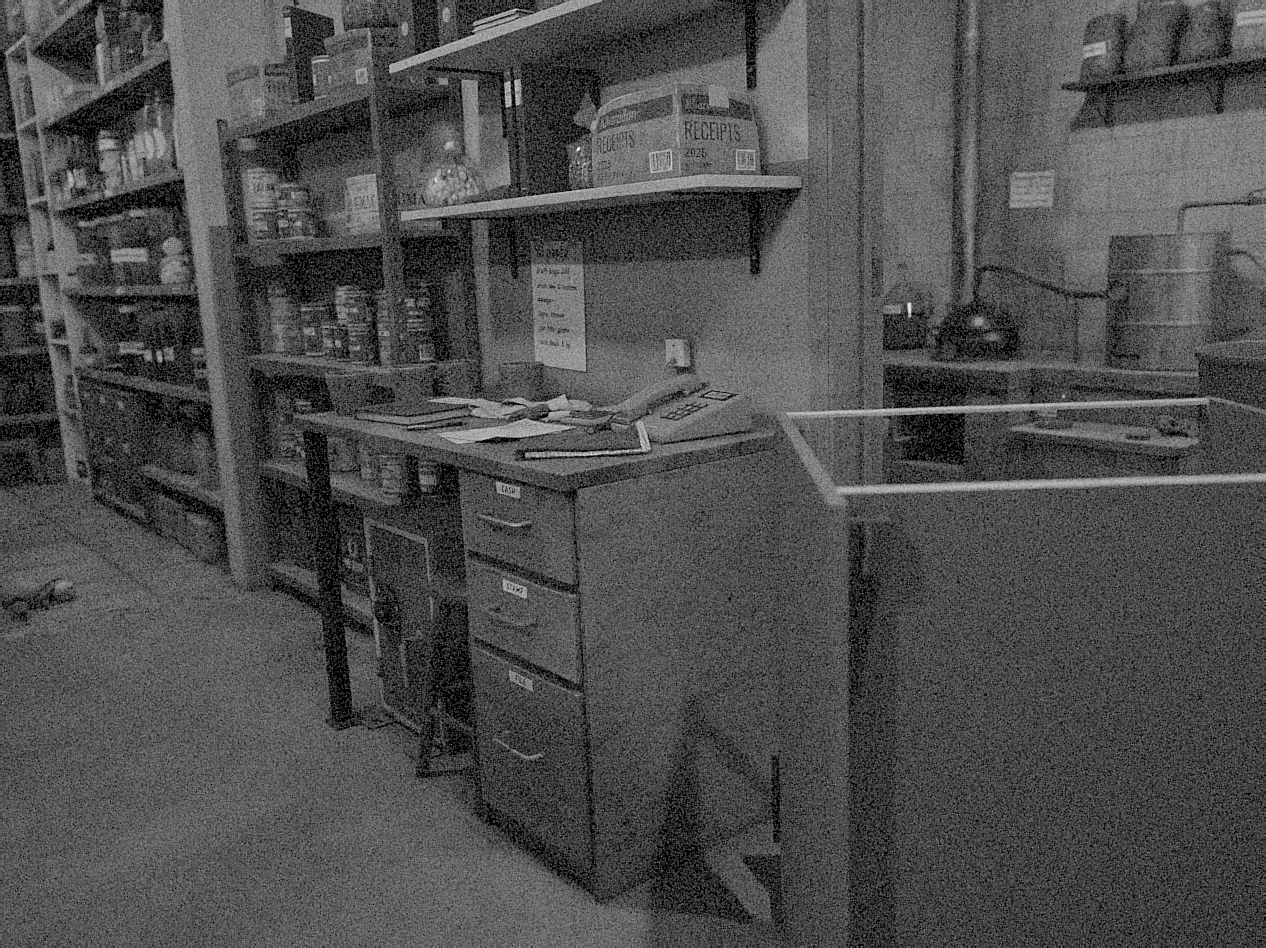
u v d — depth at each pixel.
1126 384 4.017
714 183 1.809
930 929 1.074
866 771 1.044
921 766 1.041
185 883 1.969
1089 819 1.044
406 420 2.274
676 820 1.943
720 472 1.904
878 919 1.074
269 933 1.809
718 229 2.128
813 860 1.160
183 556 4.279
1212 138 4.227
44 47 5.005
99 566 4.181
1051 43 4.666
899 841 1.057
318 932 1.807
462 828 2.122
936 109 5.151
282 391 3.615
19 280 5.694
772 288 2.042
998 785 1.041
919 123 5.235
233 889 1.943
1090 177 4.627
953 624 1.011
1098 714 1.023
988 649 1.015
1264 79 4.054
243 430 3.698
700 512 1.885
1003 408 1.468
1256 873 1.049
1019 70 4.796
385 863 2.008
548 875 1.947
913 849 1.058
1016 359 4.565
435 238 2.970
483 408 2.349
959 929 1.073
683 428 1.934
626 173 1.988
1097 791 1.038
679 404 2.055
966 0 4.796
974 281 5.036
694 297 2.212
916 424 4.808
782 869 1.612
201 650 3.193
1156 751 1.028
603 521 1.748
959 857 1.058
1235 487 0.975
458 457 1.931
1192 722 1.021
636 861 1.892
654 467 1.803
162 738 2.594
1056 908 1.064
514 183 2.275
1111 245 4.110
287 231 3.364
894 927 1.075
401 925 1.816
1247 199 3.760
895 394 4.662
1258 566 0.989
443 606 2.252
